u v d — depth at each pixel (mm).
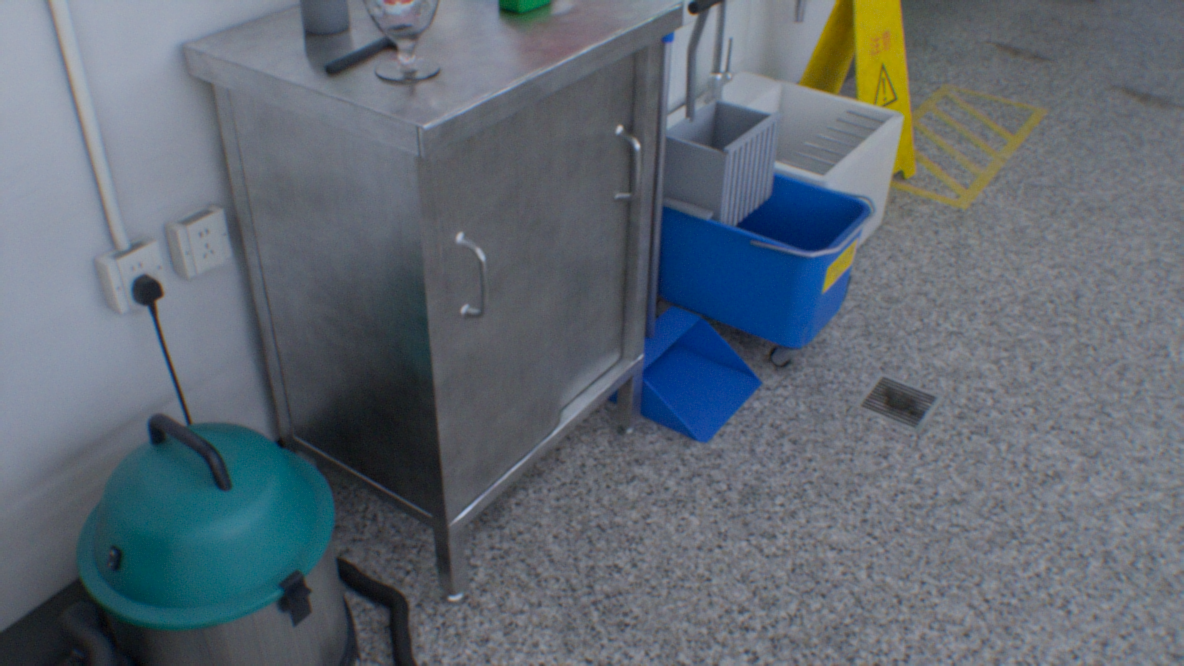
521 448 1777
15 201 1340
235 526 1300
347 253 1469
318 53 1420
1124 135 3414
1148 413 2226
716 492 2013
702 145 2170
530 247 1581
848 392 2272
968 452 2117
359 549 1878
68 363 1493
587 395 1933
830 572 1851
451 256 1425
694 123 2310
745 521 1951
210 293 1670
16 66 1278
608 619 1759
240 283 1715
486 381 1610
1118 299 2595
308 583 1393
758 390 2274
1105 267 2720
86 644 1197
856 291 2604
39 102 1320
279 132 1430
